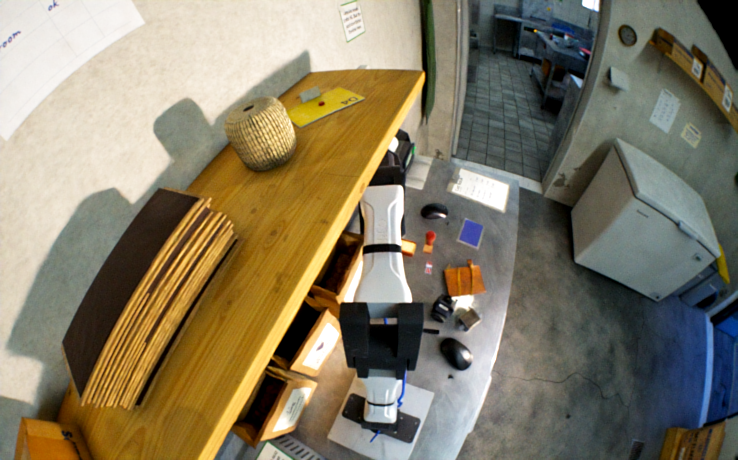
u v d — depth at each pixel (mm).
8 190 117
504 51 3296
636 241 740
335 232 220
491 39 3324
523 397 1047
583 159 1106
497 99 2418
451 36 1052
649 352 704
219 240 206
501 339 1262
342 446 542
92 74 150
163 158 275
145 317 159
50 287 185
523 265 1424
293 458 455
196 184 315
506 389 1111
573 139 1057
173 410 164
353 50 543
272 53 347
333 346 655
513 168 1832
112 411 175
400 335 245
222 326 191
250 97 355
